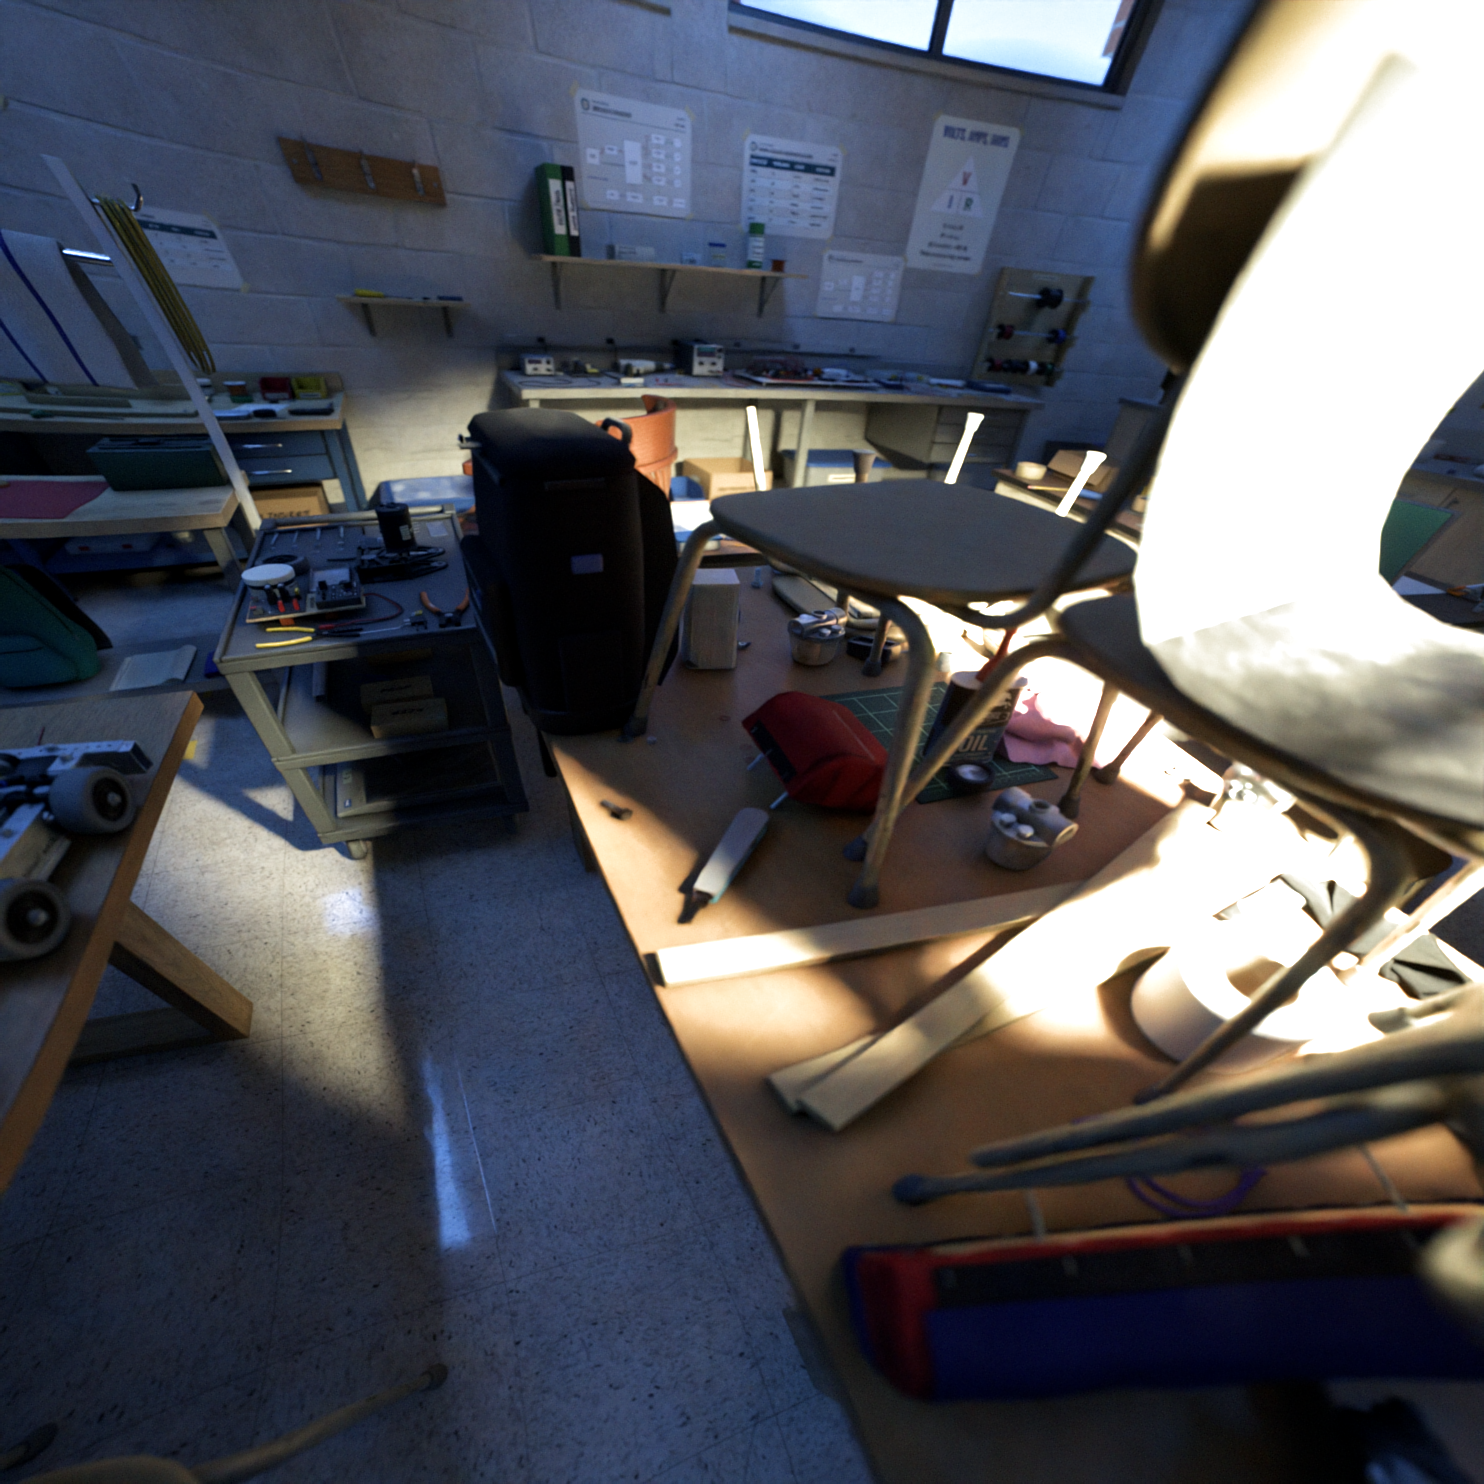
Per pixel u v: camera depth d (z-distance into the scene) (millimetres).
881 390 3100
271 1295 972
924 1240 519
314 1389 900
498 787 1664
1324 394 417
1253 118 291
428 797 1616
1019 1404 442
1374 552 604
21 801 736
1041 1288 395
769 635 1294
